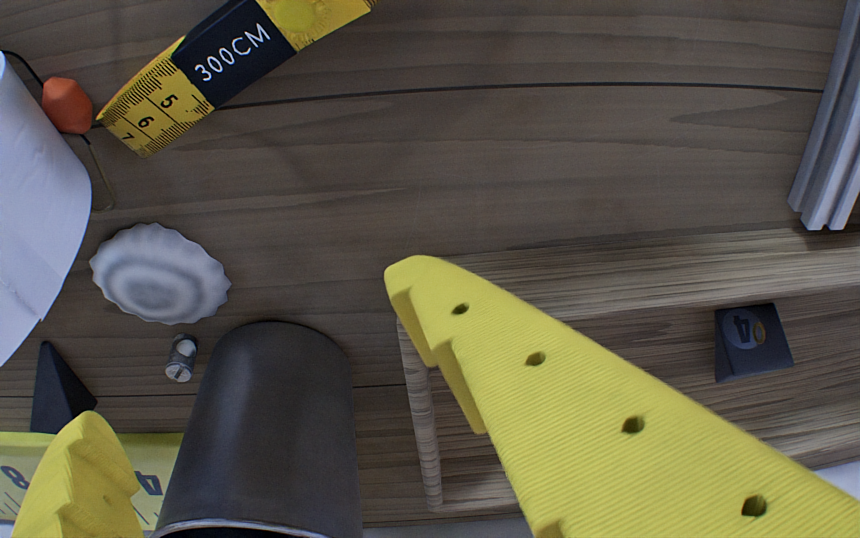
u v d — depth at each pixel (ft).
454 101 0.648
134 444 1.021
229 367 0.791
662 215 0.767
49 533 0.168
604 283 0.735
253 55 0.528
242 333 0.839
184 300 0.781
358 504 0.742
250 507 0.620
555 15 0.585
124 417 1.011
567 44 0.607
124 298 0.775
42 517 0.175
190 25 0.568
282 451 0.688
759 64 0.621
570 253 0.779
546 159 0.704
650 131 0.681
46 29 0.548
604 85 0.640
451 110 0.656
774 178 0.731
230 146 0.669
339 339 0.894
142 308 0.789
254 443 0.686
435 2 0.572
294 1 0.482
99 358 0.902
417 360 0.758
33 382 0.940
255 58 0.530
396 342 0.904
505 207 0.748
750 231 0.786
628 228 0.779
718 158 0.709
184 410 1.000
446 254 0.795
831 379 1.025
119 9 0.546
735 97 0.651
